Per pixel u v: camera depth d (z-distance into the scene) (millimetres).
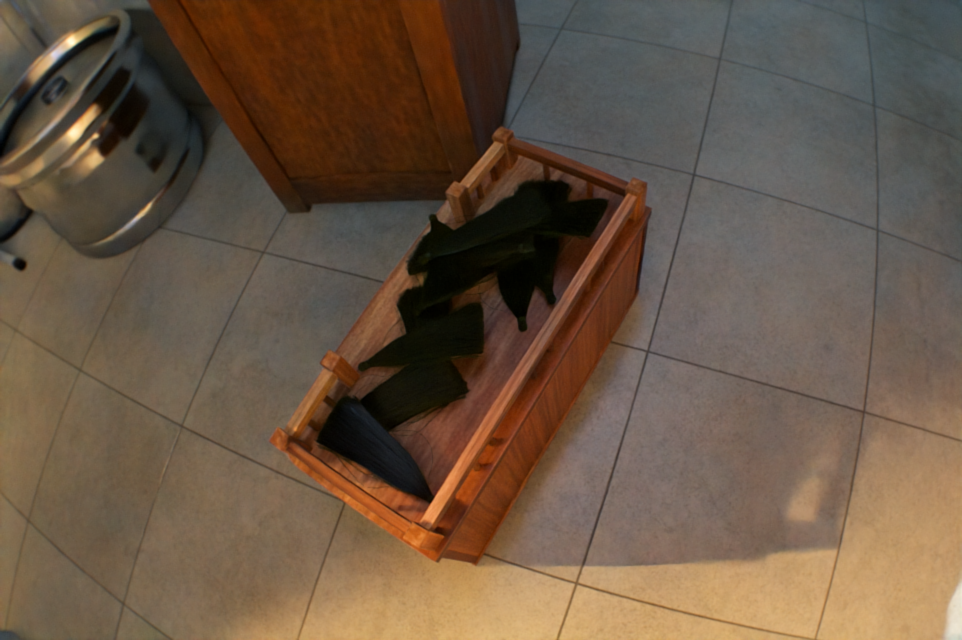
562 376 663
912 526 700
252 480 788
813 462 749
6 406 869
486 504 625
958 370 778
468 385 599
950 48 1067
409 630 702
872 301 830
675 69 1033
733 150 950
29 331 933
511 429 580
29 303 962
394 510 524
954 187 906
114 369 876
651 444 776
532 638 692
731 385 798
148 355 881
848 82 1012
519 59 1066
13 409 865
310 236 939
